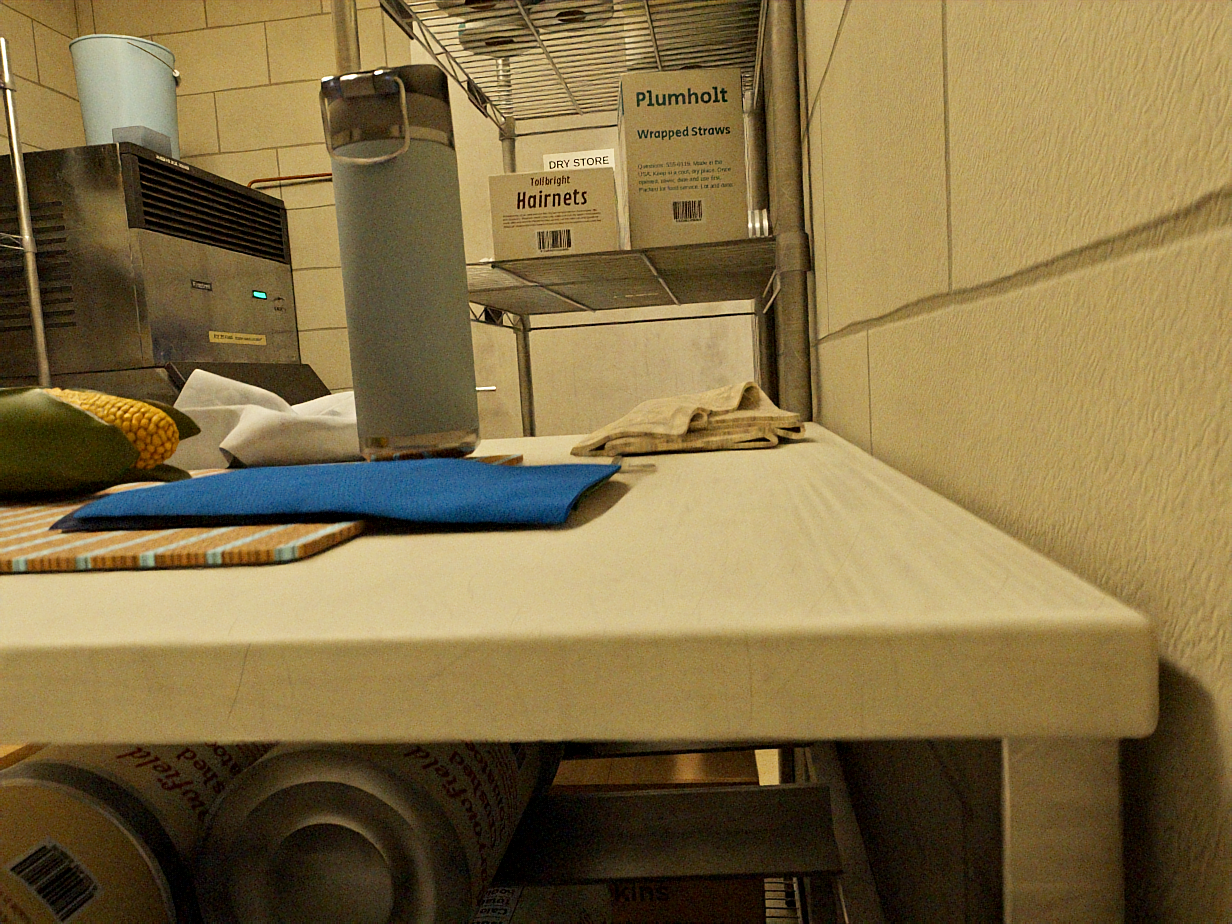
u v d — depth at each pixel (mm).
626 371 2469
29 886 397
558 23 1133
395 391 538
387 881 465
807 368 837
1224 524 155
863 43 499
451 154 553
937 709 174
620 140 1081
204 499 341
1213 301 155
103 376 2201
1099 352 204
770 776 2113
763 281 1239
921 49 362
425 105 533
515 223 897
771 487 384
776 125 820
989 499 298
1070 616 172
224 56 2874
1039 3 230
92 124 2394
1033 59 236
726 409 671
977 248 297
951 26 315
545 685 184
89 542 313
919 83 368
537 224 896
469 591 224
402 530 329
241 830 472
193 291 2358
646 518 321
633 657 181
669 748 773
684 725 181
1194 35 157
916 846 460
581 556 260
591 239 895
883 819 569
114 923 421
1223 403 154
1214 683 161
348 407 770
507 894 743
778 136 819
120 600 239
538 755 624
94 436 447
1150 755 188
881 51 447
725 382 2446
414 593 226
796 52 811
